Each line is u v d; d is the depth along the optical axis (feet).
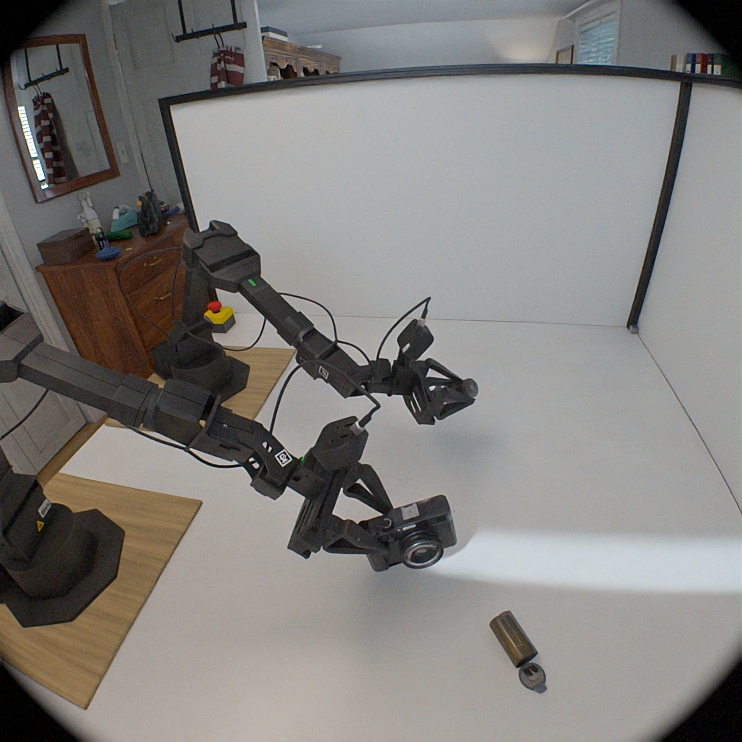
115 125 6.898
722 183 2.214
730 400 2.144
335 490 1.540
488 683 1.468
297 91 3.056
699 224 2.505
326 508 1.471
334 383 2.075
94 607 1.749
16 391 5.527
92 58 6.094
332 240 3.695
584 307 3.582
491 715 1.372
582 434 2.544
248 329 4.010
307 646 1.634
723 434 2.187
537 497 2.182
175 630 1.698
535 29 13.860
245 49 6.379
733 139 2.046
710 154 2.319
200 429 1.346
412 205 3.391
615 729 1.257
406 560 1.610
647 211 3.035
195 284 2.503
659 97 2.585
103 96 6.510
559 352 3.326
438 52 15.525
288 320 2.112
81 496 2.320
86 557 1.865
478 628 1.650
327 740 1.340
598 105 2.715
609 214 3.114
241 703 1.452
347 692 1.479
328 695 1.473
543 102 2.785
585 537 1.955
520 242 3.386
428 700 1.437
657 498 2.092
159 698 1.457
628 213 3.077
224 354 3.140
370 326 3.899
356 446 1.325
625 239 3.191
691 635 1.490
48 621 1.648
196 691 1.487
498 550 1.946
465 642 1.608
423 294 3.817
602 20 9.193
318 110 3.110
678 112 2.586
